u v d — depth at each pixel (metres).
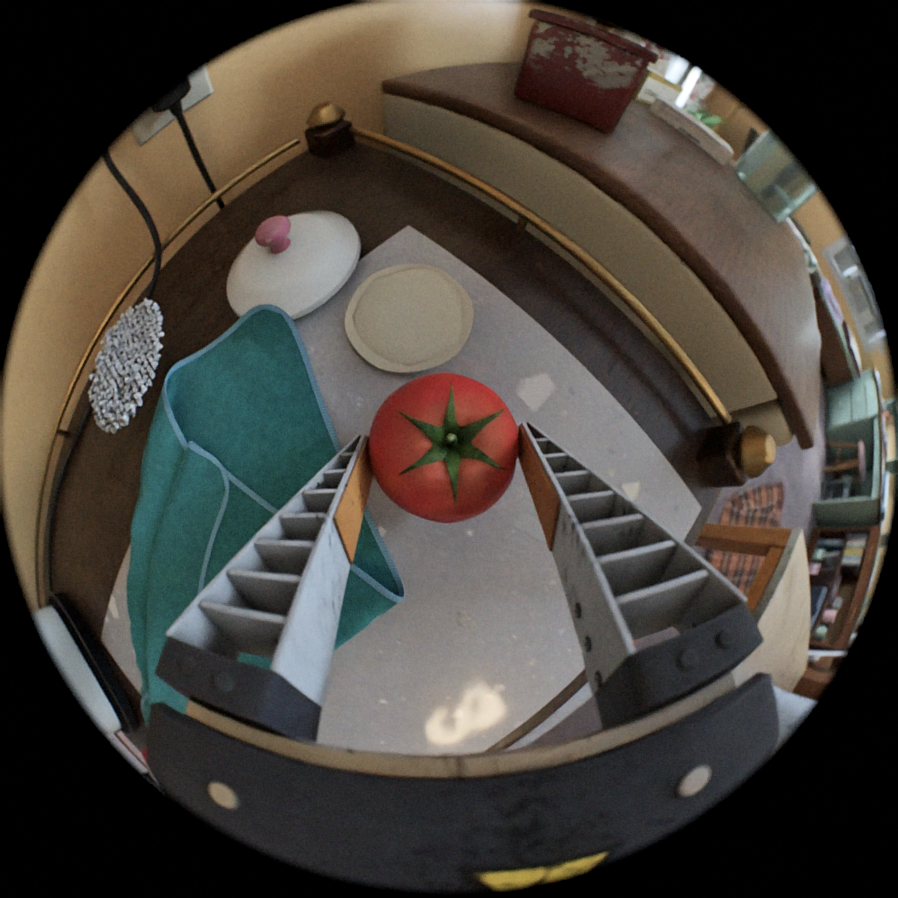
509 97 0.134
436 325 0.158
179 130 0.078
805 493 1.076
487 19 0.093
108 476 0.140
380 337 0.156
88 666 0.078
